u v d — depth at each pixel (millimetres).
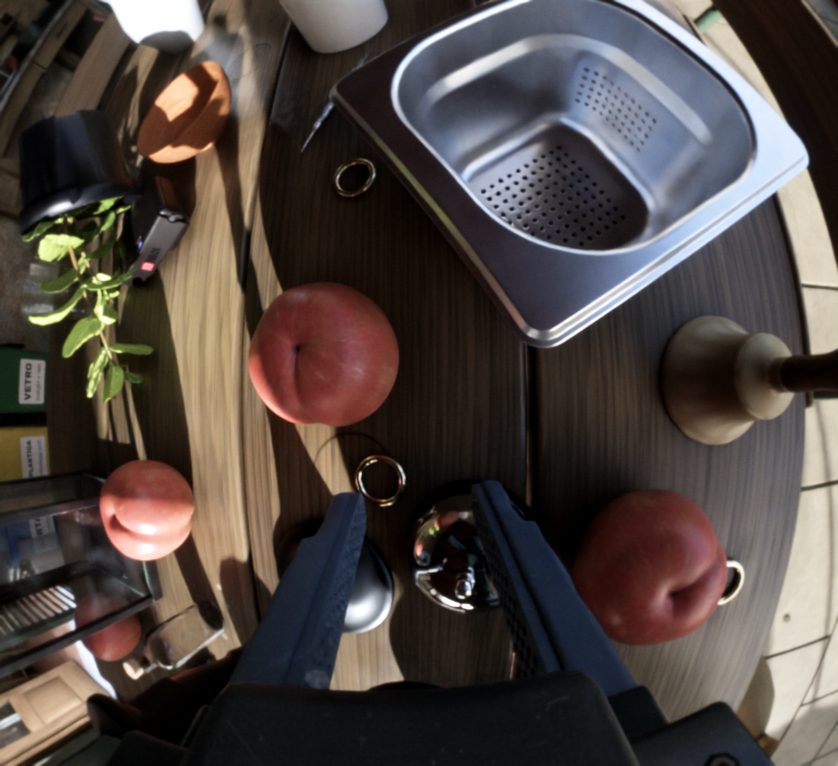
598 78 147
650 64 113
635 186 183
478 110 174
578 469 192
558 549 192
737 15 134
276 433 246
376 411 227
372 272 232
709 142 113
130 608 238
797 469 147
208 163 288
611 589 124
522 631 58
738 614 150
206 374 268
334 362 158
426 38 121
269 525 245
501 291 109
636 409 185
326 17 212
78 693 1354
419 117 154
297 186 254
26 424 1296
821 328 656
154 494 215
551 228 202
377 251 232
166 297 288
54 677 1380
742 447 162
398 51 124
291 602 69
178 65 343
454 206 113
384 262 231
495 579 89
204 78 257
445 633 206
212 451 263
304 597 70
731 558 158
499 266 109
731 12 137
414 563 177
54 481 252
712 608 105
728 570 157
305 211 250
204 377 268
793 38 98
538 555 78
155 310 292
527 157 207
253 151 271
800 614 593
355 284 235
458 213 113
